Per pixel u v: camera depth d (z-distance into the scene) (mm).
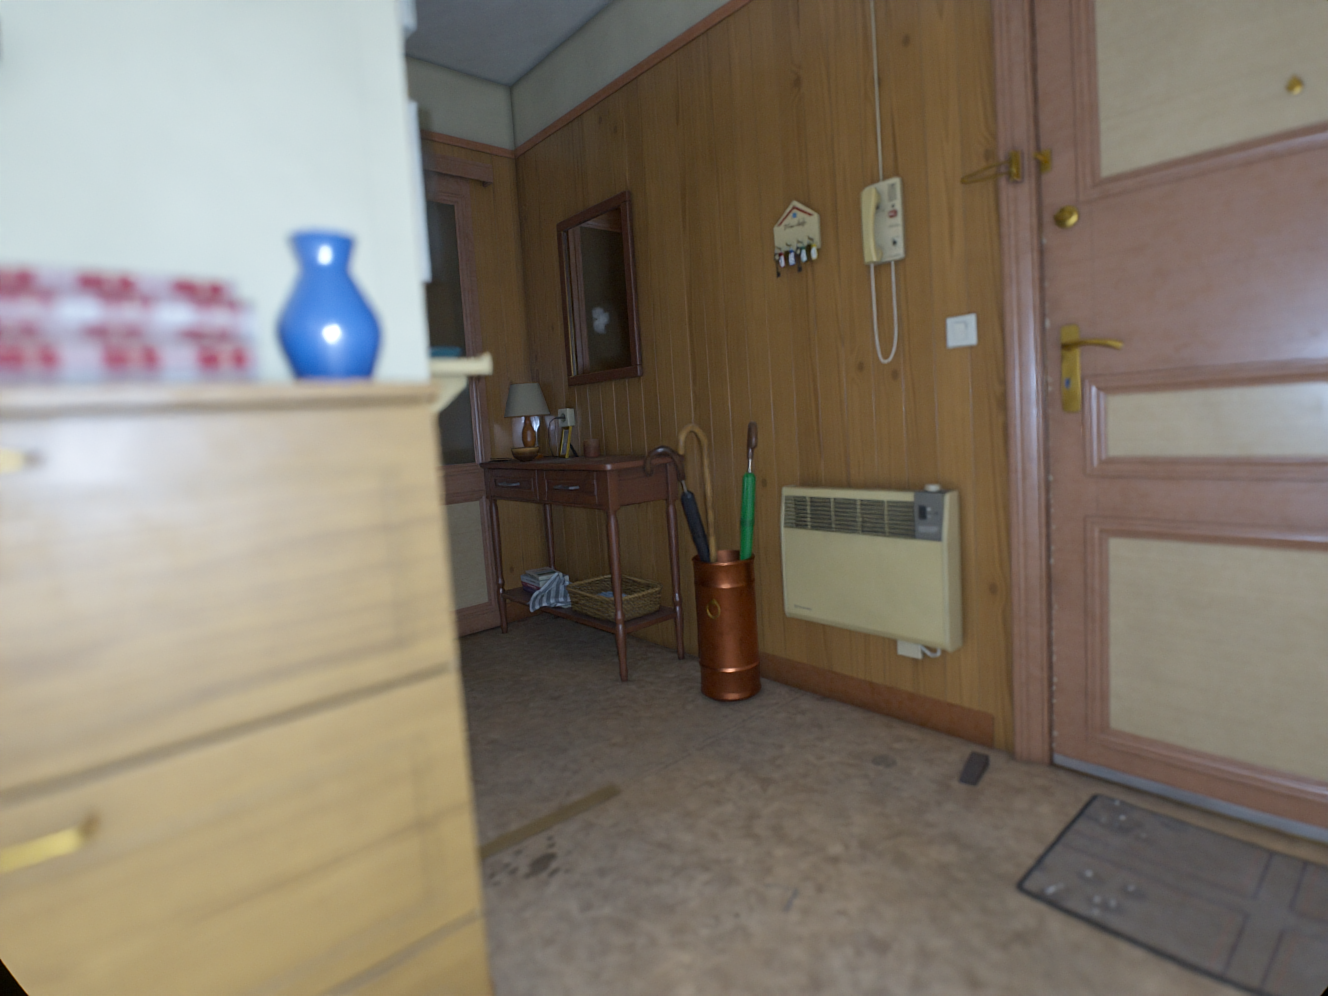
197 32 758
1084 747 1622
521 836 1534
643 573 2846
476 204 3147
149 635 578
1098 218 1489
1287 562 1312
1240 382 1337
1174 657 1472
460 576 3082
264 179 809
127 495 564
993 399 1701
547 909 1296
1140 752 1528
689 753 1877
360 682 698
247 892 629
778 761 1803
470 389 3100
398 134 916
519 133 3227
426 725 746
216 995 611
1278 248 1267
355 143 878
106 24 701
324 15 849
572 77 2871
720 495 2461
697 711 2149
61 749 538
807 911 1246
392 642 720
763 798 1631
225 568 616
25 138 660
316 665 667
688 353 2510
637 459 2479
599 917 1266
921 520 1781
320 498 670
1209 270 1351
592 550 3113
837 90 1936
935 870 1331
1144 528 1481
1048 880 1270
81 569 546
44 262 675
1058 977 1057
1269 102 1257
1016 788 1593
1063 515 1608
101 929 553
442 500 3007
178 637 592
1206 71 1324
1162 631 1485
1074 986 1037
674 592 2604
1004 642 1741
